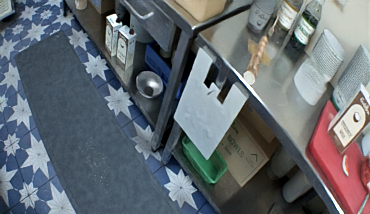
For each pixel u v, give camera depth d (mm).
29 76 1338
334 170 508
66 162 1124
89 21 1456
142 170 1216
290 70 739
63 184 1056
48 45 1519
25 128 1148
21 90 1268
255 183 1101
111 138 1270
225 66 659
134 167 1214
